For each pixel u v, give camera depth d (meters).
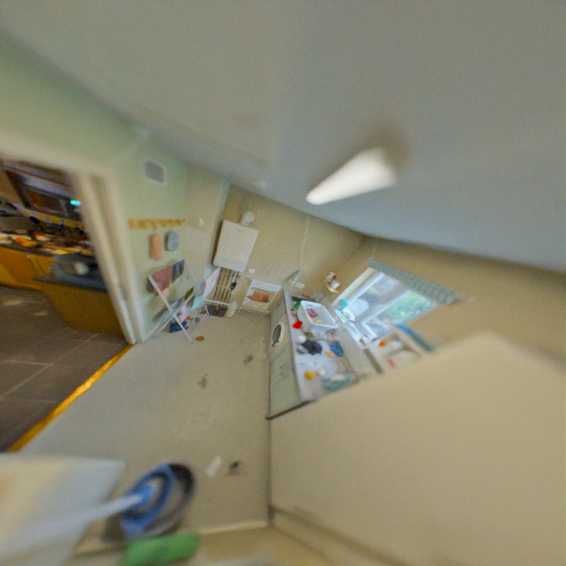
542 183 0.252
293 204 1.490
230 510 0.974
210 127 0.458
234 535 0.816
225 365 1.830
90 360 1.450
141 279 1.306
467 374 0.445
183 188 1.353
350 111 0.244
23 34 0.318
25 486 0.345
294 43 0.175
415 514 0.433
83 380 1.307
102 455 1.006
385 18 0.137
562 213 0.305
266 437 1.352
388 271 1.462
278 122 0.311
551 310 0.645
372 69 0.178
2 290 1.789
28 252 1.469
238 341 2.220
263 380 1.813
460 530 0.363
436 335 0.868
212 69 0.249
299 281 2.489
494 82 0.153
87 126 0.613
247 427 1.373
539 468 0.312
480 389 0.414
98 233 0.869
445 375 0.485
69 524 0.402
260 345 2.284
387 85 0.189
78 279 1.231
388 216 0.755
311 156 0.431
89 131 0.624
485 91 0.163
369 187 0.500
